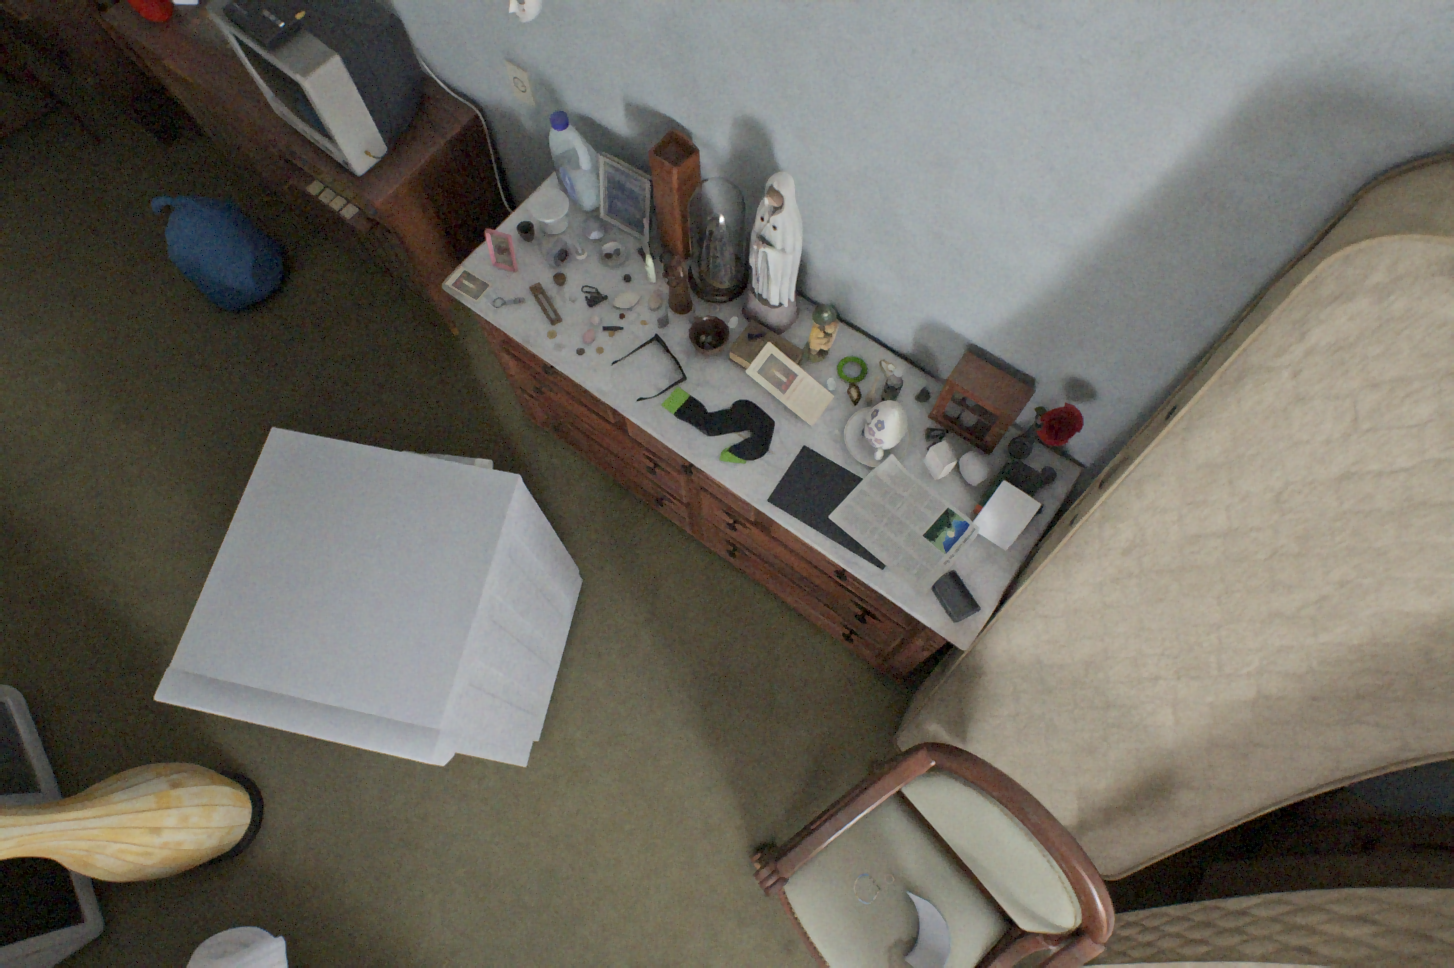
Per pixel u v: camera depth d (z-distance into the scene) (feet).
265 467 6.259
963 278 5.650
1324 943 4.922
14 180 10.856
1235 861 7.342
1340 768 5.236
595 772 8.172
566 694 8.445
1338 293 3.362
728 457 6.458
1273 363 3.722
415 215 8.098
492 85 7.618
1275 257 4.101
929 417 6.553
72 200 10.762
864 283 6.393
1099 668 5.861
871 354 6.780
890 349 6.876
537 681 7.821
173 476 9.370
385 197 7.633
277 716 5.605
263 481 6.218
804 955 7.576
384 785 8.155
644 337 6.869
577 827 7.994
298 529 6.078
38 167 10.936
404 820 8.037
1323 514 4.097
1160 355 5.077
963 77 4.420
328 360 9.880
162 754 8.287
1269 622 4.771
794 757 8.196
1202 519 4.547
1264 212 3.958
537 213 7.030
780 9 4.835
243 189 10.813
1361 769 5.198
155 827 6.680
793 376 6.576
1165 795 6.332
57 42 10.067
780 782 8.114
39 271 10.376
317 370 9.833
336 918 7.735
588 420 8.060
